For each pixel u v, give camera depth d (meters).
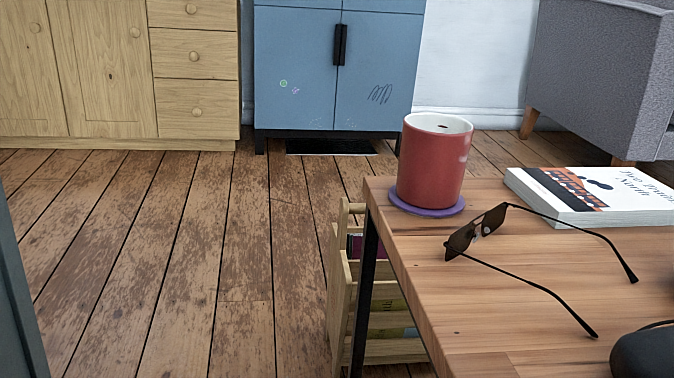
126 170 1.925
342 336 0.971
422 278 0.466
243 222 1.627
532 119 2.523
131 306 1.221
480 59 2.532
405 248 0.512
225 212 1.678
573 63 2.109
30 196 1.687
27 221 1.542
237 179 1.920
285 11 1.906
